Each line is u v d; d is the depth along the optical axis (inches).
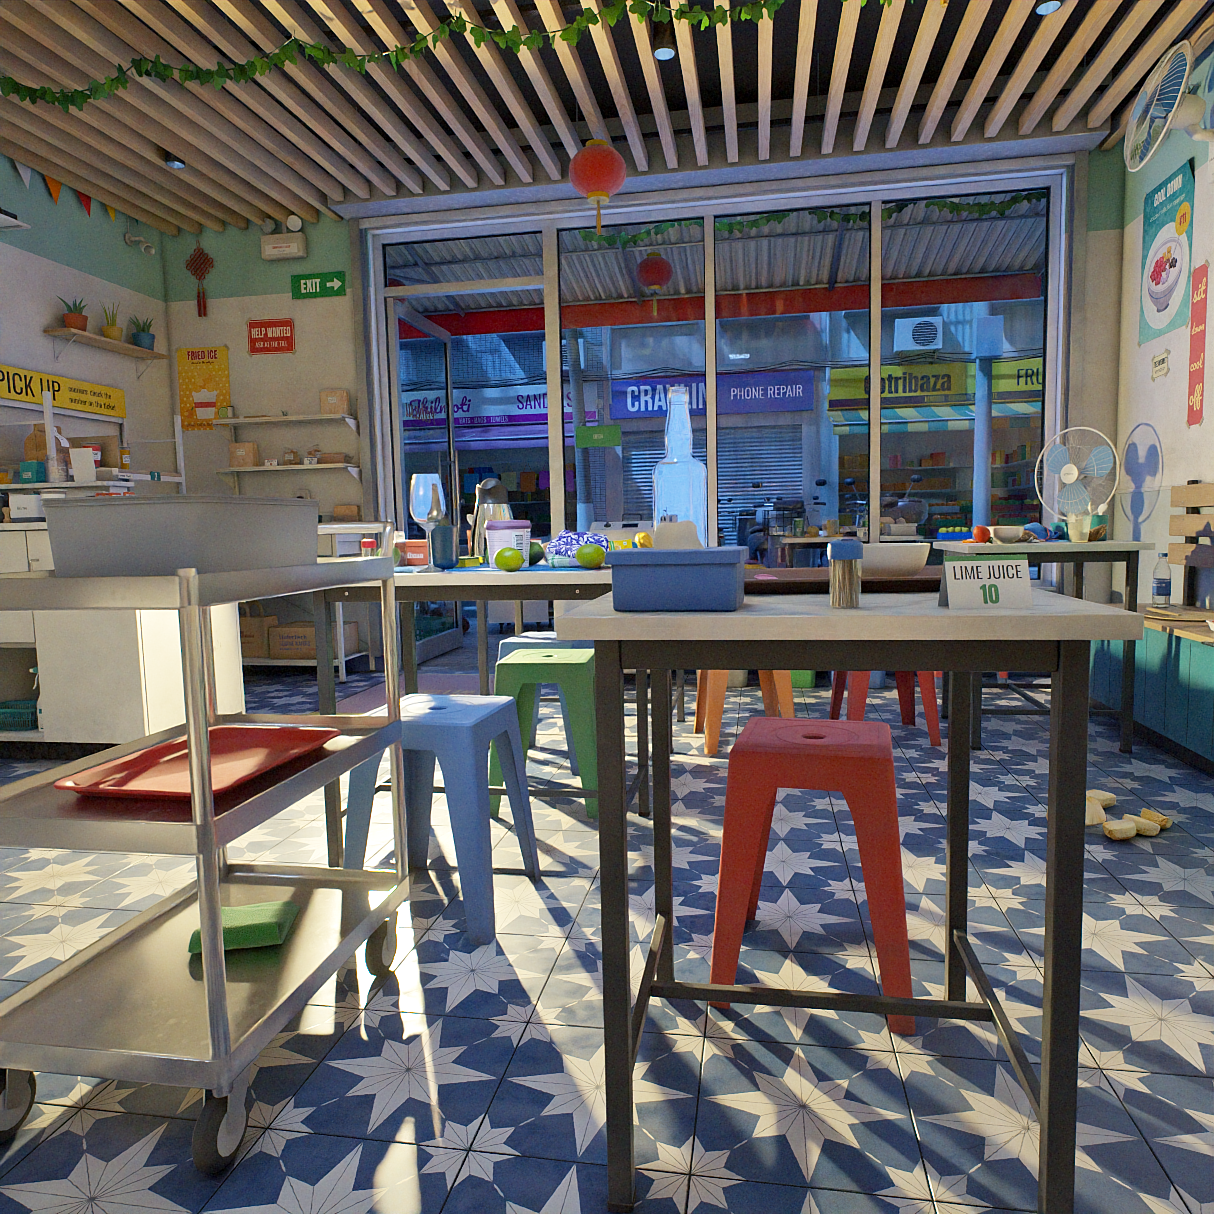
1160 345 150.23
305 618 202.69
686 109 174.81
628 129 150.84
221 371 200.34
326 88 137.24
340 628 184.03
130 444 189.63
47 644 122.27
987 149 160.72
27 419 162.94
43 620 122.00
